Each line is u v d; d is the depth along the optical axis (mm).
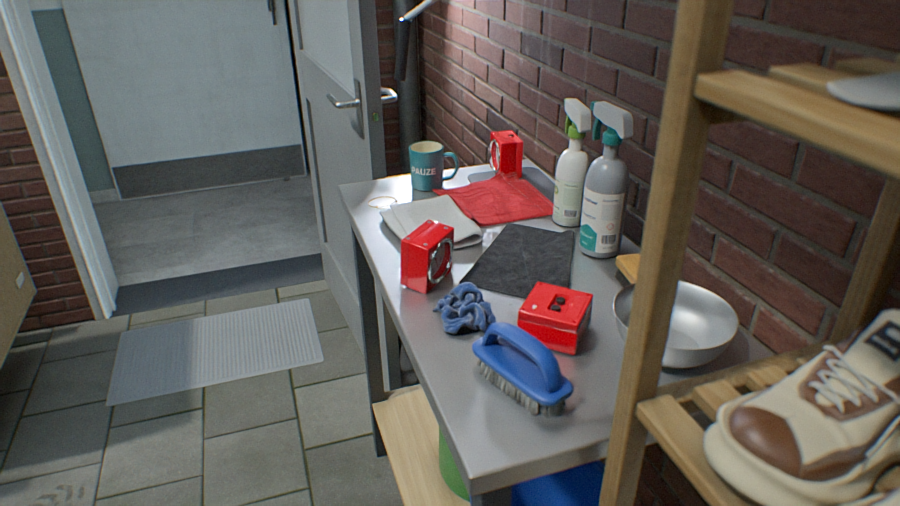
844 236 753
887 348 532
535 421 790
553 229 1253
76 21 3058
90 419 2031
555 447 751
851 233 745
